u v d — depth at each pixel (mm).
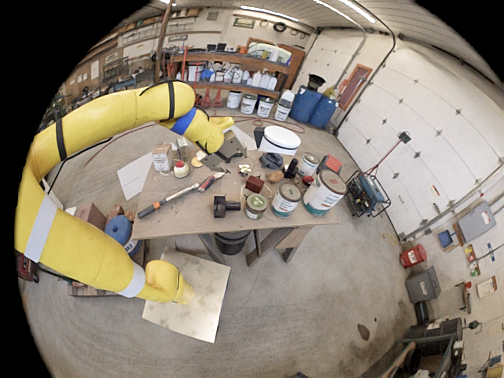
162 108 145
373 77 1992
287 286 1349
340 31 1863
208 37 2300
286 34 2925
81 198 786
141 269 226
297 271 1449
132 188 1150
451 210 1428
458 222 1329
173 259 607
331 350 1196
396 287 1871
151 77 2806
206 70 1622
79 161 830
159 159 532
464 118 762
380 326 1487
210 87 1972
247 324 1092
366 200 1920
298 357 1087
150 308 476
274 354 1044
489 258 869
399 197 2298
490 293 761
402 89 1543
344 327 1344
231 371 876
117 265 155
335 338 1264
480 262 1023
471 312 1042
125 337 649
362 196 2079
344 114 3173
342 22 1361
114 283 150
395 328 1550
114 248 154
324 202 701
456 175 1262
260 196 638
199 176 657
